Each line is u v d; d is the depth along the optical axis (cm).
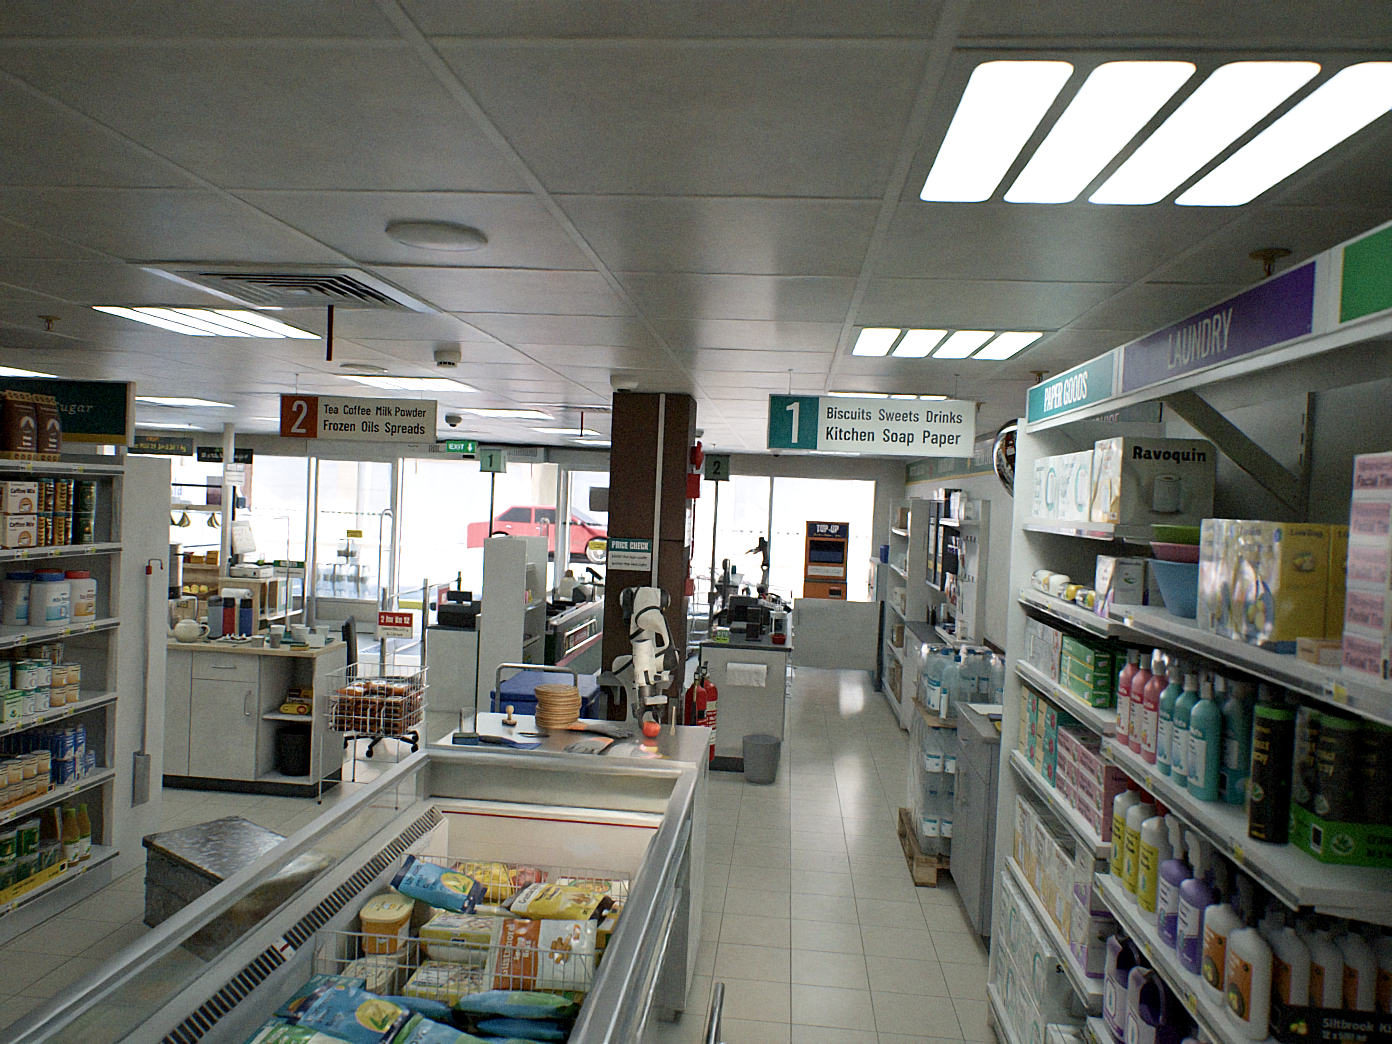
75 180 181.2
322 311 311.4
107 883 449.0
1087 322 274.0
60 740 421.3
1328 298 155.6
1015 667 356.5
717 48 116.4
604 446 1160.8
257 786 589.0
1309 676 157.9
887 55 116.3
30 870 401.3
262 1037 212.5
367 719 574.3
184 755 586.6
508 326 324.6
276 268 246.8
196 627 591.0
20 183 184.7
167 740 587.4
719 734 681.8
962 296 247.3
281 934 244.8
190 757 586.3
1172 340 219.0
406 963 271.8
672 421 517.8
